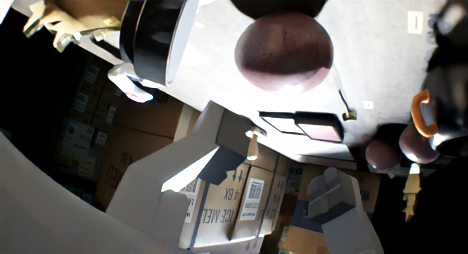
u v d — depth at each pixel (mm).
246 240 815
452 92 92
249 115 446
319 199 78
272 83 133
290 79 125
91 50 299
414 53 125
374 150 315
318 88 248
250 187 772
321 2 123
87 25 110
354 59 170
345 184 73
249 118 469
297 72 121
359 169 804
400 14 100
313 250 853
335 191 72
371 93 214
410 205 277
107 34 123
